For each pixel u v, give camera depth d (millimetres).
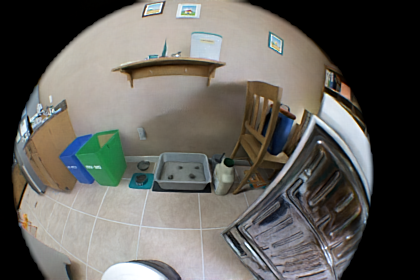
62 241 399
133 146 1081
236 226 557
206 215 865
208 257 634
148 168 1175
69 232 505
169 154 1145
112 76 513
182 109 838
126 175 1079
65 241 420
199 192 1010
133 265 277
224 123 938
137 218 786
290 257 241
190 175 1029
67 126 637
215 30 297
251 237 458
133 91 668
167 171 1088
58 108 444
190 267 578
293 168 225
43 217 389
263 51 368
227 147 1140
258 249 414
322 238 130
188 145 1116
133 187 982
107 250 550
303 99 591
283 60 361
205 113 869
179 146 1121
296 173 210
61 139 588
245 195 1025
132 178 1056
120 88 619
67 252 359
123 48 338
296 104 667
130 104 749
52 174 501
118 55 377
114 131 874
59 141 562
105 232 645
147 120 887
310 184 175
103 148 674
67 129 651
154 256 606
